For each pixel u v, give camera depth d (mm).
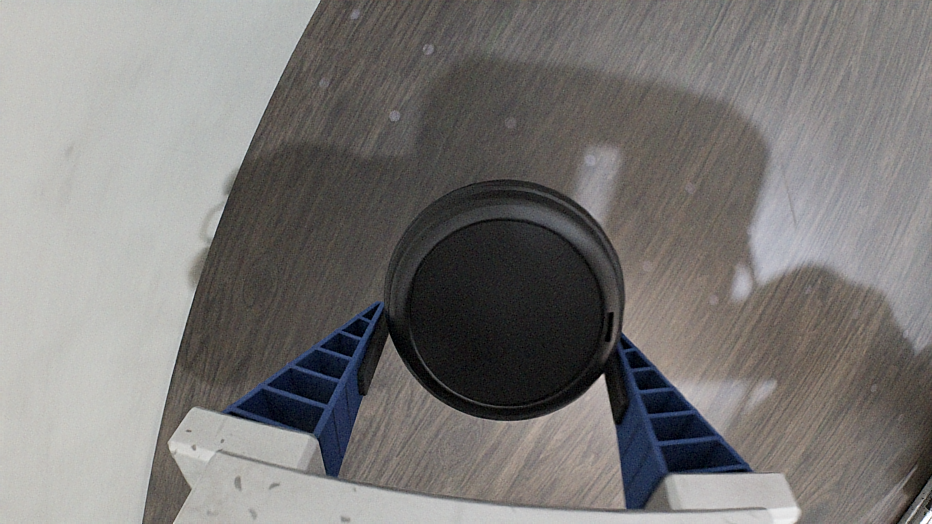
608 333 126
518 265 109
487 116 243
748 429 259
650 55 231
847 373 249
